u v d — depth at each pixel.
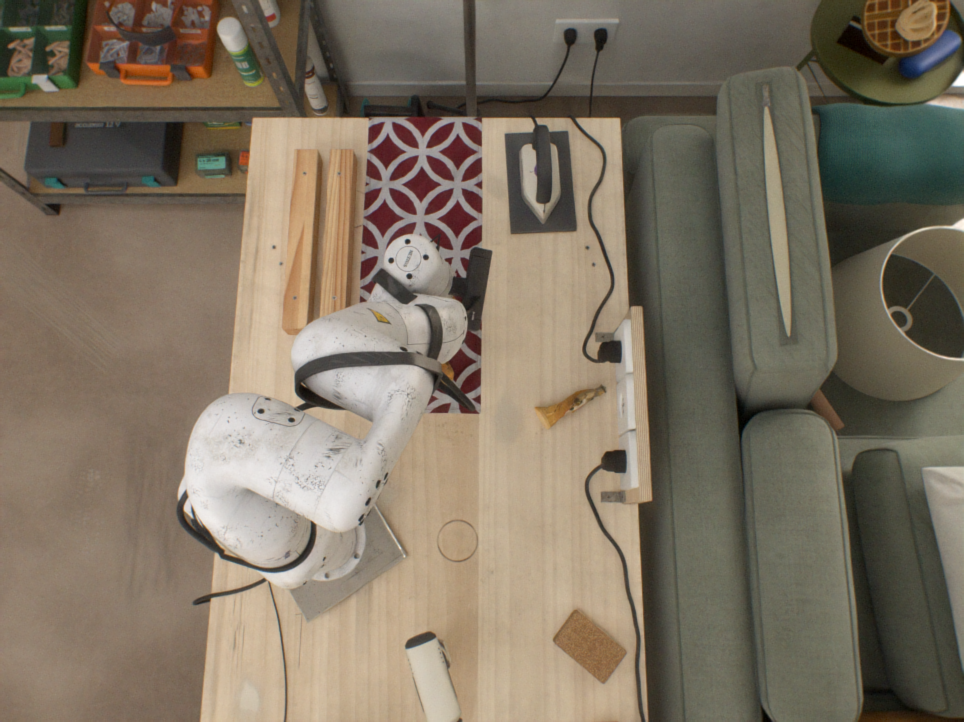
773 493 1.176
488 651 1.168
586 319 1.297
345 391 0.705
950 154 1.568
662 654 1.260
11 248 2.195
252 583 1.177
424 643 0.989
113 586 1.962
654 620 1.320
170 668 1.912
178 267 2.177
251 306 1.308
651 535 1.341
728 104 1.188
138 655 1.921
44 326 2.137
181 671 1.910
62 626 1.939
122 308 2.148
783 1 1.905
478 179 1.362
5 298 2.158
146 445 2.052
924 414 1.745
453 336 0.911
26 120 1.713
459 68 2.188
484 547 1.206
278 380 1.275
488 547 1.206
